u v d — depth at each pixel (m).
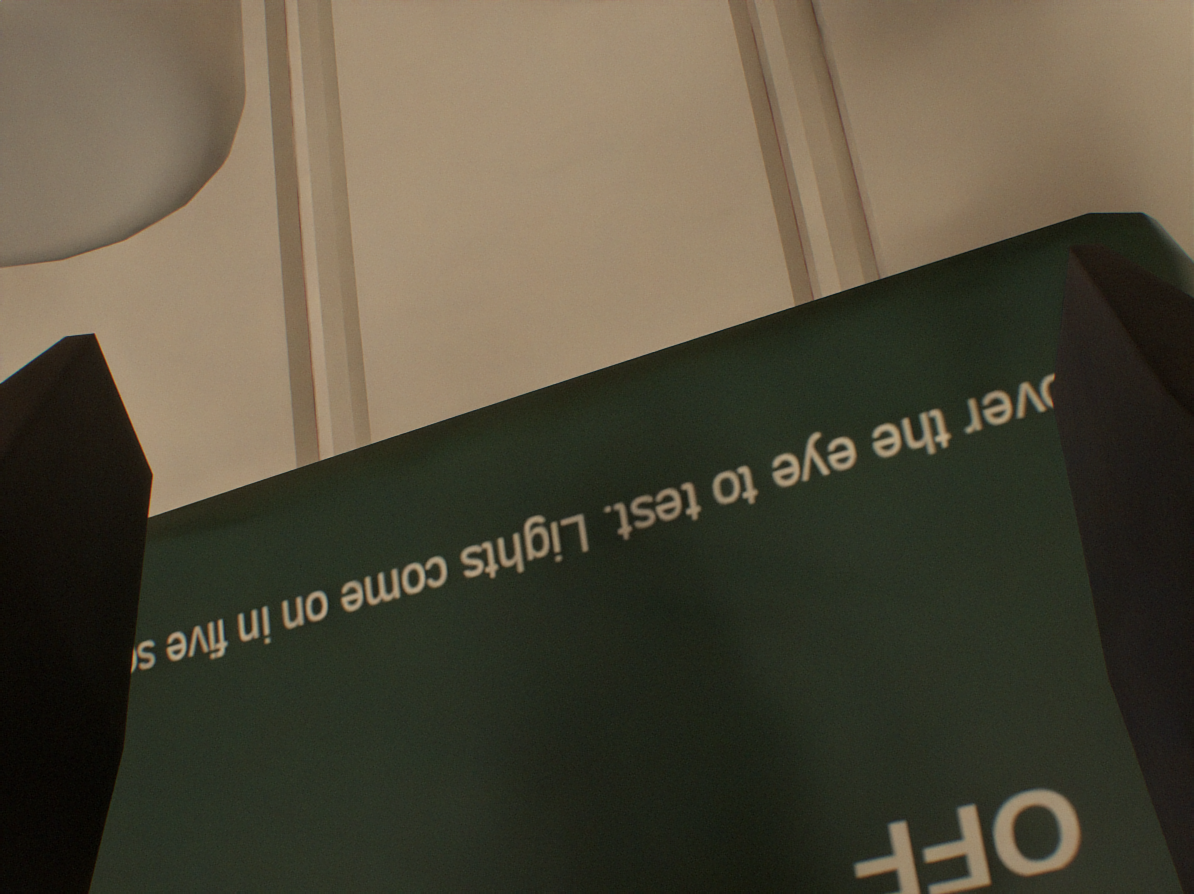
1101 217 0.113
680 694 0.114
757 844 0.109
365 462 0.131
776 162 0.198
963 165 0.186
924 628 0.108
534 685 0.119
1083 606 0.104
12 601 0.068
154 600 0.135
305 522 0.131
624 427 0.121
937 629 0.108
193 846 0.127
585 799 0.115
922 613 0.109
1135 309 0.070
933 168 0.187
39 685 0.071
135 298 0.232
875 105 0.192
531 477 0.124
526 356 0.202
